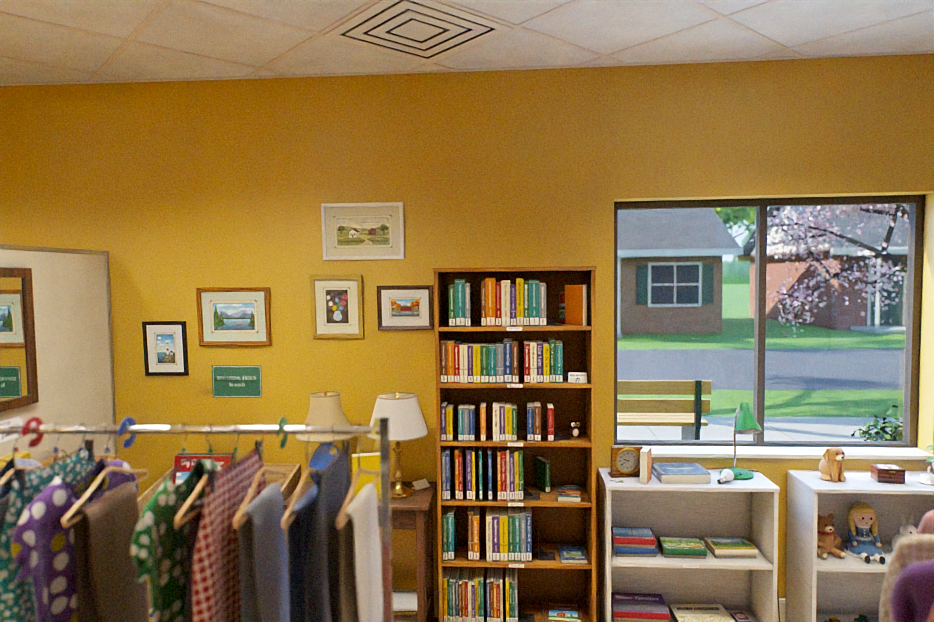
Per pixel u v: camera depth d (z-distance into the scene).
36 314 3.037
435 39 2.917
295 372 3.538
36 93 3.542
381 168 3.438
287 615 2.030
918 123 3.240
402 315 3.470
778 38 2.986
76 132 3.540
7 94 3.554
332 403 3.273
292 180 3.475
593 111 3.344
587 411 3.335
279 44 2.975
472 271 3.145
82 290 3.358
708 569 3.424
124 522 1.951
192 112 3.489
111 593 1.883
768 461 3.392
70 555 1.850
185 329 3.547
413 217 3.442
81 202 3.563
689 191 3.335
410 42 2.950
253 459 1.984
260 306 3.513
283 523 1.667
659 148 3.332
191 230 3.530
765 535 3.201
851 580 3.376
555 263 3.405
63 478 1.837
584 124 3.351
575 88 3.343
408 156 3.424
